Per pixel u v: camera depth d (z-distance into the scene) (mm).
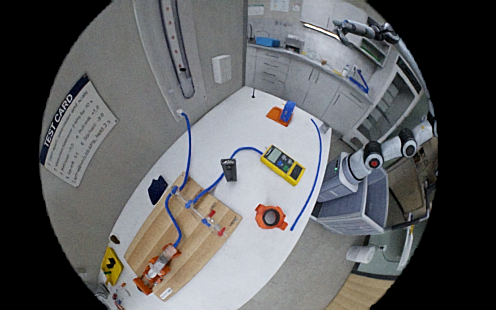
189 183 346
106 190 205
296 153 421
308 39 889
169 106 321
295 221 296
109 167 206
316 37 782
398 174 581
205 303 148
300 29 812
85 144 104
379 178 510
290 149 429
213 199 324
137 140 281
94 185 153
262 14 840
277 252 258
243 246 272
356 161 419
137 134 272
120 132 211
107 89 115
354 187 459
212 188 358
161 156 412
